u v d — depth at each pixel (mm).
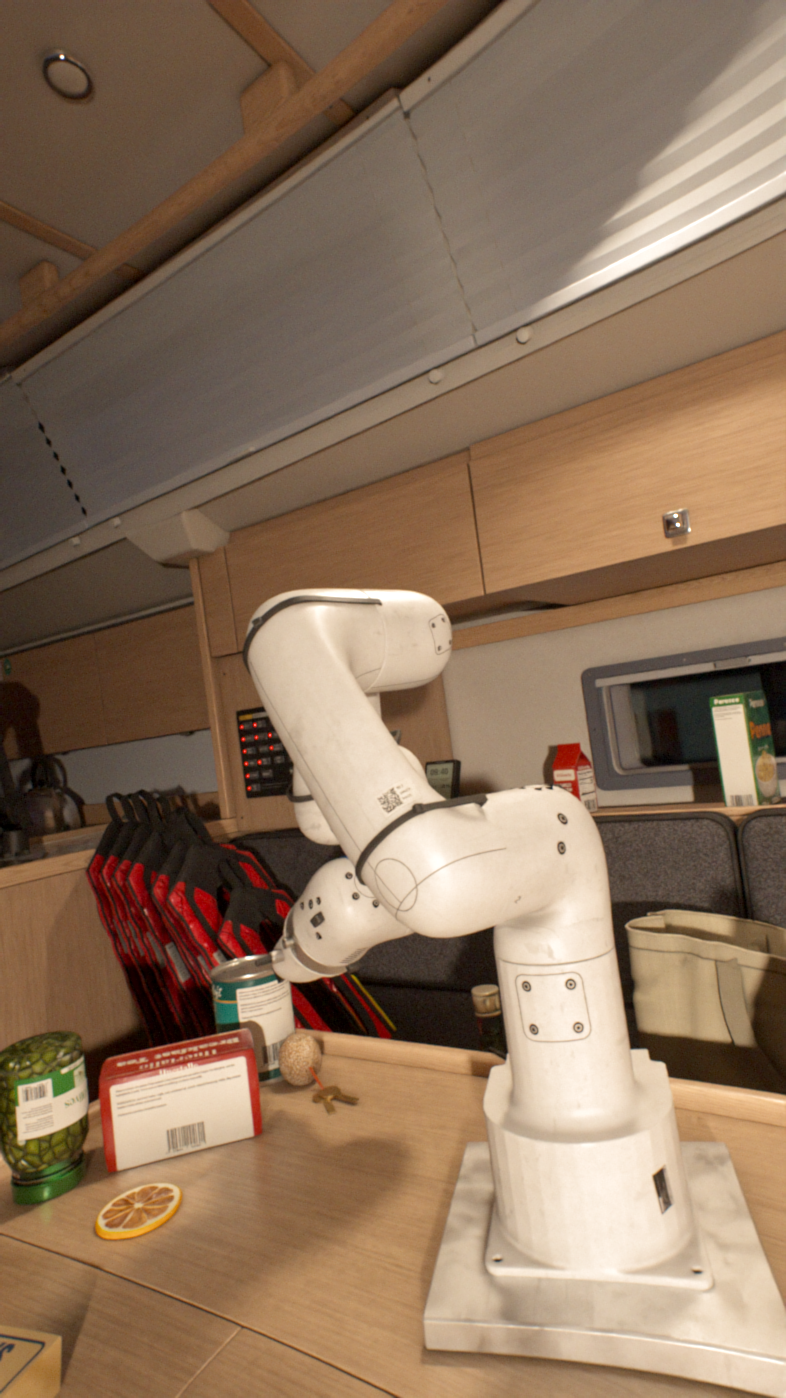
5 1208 732
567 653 1907
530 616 1934
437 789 1802
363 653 602
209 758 2568
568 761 1608
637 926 1079
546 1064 542
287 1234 626
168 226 1352
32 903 1553
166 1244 638
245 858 1609
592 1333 478
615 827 1392
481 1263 539
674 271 1173
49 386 1858
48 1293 610
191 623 2327
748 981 940
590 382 1392
